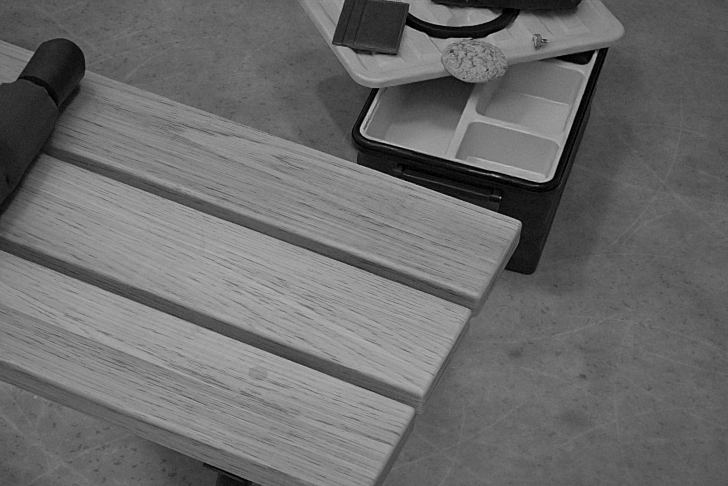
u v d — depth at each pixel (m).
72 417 1.752
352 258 1.313
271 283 1.279
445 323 1.262
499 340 1.866
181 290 1.268
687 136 2.126
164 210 1.326
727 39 2.271
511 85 2.011
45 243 1.292
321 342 1.241
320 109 2.116
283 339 1.241
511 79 2.006
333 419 1.191
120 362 1.215
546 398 1.812
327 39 1.940
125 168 1.357
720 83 2.204
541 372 1.837
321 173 1.367
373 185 1.361
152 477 1.705
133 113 1.403
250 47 2.192
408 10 1.985
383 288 1.283
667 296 1.930
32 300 1.251
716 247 1.991
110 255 1.288
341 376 1.237
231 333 1.258
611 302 1.917
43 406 1.759
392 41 1.924
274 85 2.142
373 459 1.169
